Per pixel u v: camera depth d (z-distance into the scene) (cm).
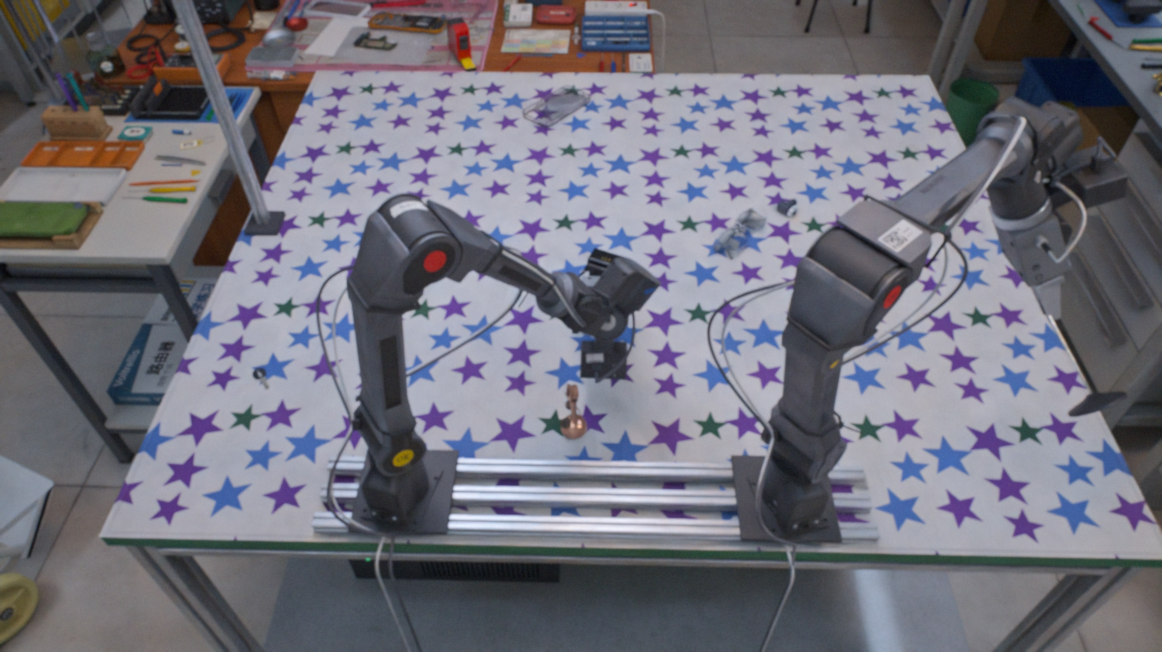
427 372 124.8
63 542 198.6
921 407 119.7
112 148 180.8
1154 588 188.9
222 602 130.6
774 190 154.8
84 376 234.3
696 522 104.8
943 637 157.8
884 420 118.1
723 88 179.5
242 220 236.4
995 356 126.3
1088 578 112.4
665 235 146.1
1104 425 117.3
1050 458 113.5
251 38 214.7
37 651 180.6
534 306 134.3
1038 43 309.5
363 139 167.1
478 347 128.2
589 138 166.8
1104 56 199.7
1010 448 114.7
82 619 185.5
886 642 157.3
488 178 157.9
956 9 295.0
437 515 105.1
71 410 226.0
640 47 207.5
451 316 132.8
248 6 212.0
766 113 172.6
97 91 189.6
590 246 144.3
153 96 188.5
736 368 124.9
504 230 147.4
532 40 212.6
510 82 181.7
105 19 381.7
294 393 122.2
